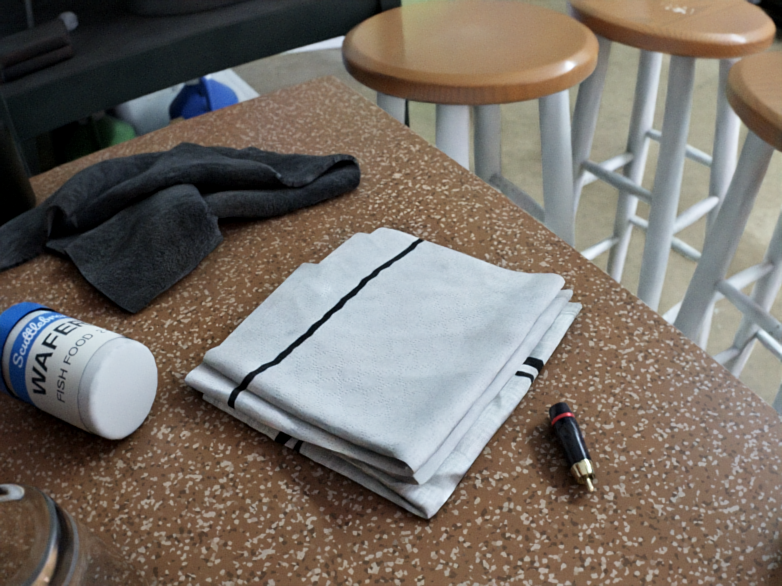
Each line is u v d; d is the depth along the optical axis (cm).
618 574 27.8
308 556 29.8
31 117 76.2
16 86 76.1
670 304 147.6
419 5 91.2
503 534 30.1
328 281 43.1
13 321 34.9
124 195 50.3
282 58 280.3
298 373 37.0
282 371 37.1
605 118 218.9
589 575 28.0
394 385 35.9
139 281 44.3
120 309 44.3
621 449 33.1
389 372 36.7
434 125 220.4
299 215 51.4
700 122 215.2
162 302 44.6
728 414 34.1
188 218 45.5
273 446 34.9
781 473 30.7
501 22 84.4
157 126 188.1
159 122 187.6
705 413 34.3
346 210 51.5
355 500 32.1
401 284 42.3
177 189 48.5
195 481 33.4
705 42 79.2
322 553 29.9
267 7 88.0
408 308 40.6
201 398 37.8
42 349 33.4
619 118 218.6
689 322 90.8
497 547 29.6
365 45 79.4
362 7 92.4
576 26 81.6
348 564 29.4
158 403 37.6
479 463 33.3
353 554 29.8
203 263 47.6
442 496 31.3
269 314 41.2
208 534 30.9
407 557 29.6
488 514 31.0
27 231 51.4
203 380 37.0
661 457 32.5
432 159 56.6
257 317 41.6
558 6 317.5
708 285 85.7
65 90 76.9
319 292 42.3
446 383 35.0
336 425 33.1
